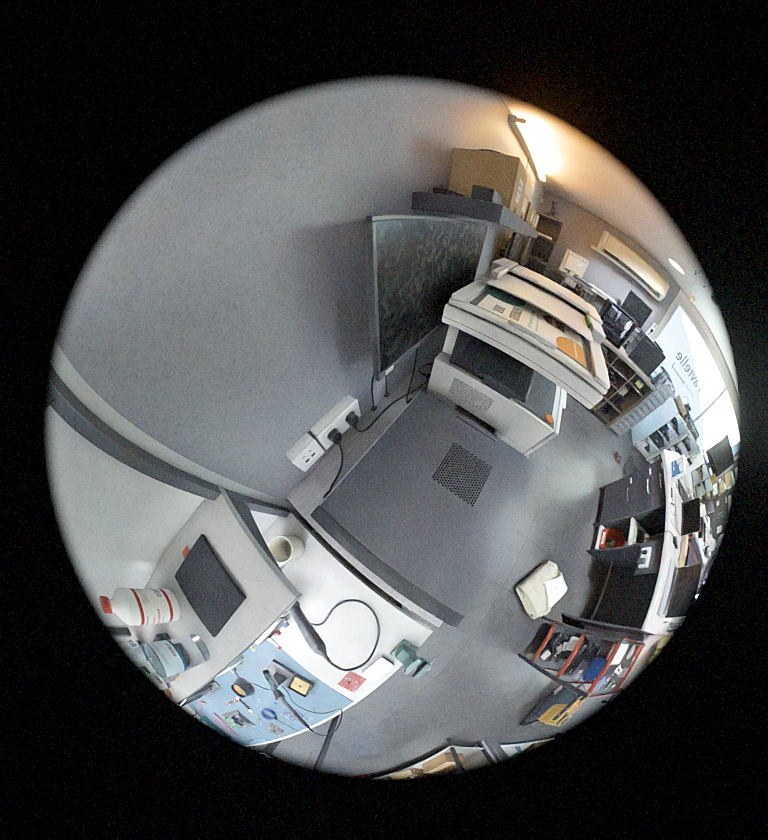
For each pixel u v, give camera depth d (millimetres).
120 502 106
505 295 442
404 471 398
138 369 106
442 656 817
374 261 214
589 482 1450
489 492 374
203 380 197
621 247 610
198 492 232
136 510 137
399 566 304
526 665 648
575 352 323
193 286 121
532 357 360
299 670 286
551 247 1310
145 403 129
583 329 338
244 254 147
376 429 665
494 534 329
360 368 510
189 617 142
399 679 715
